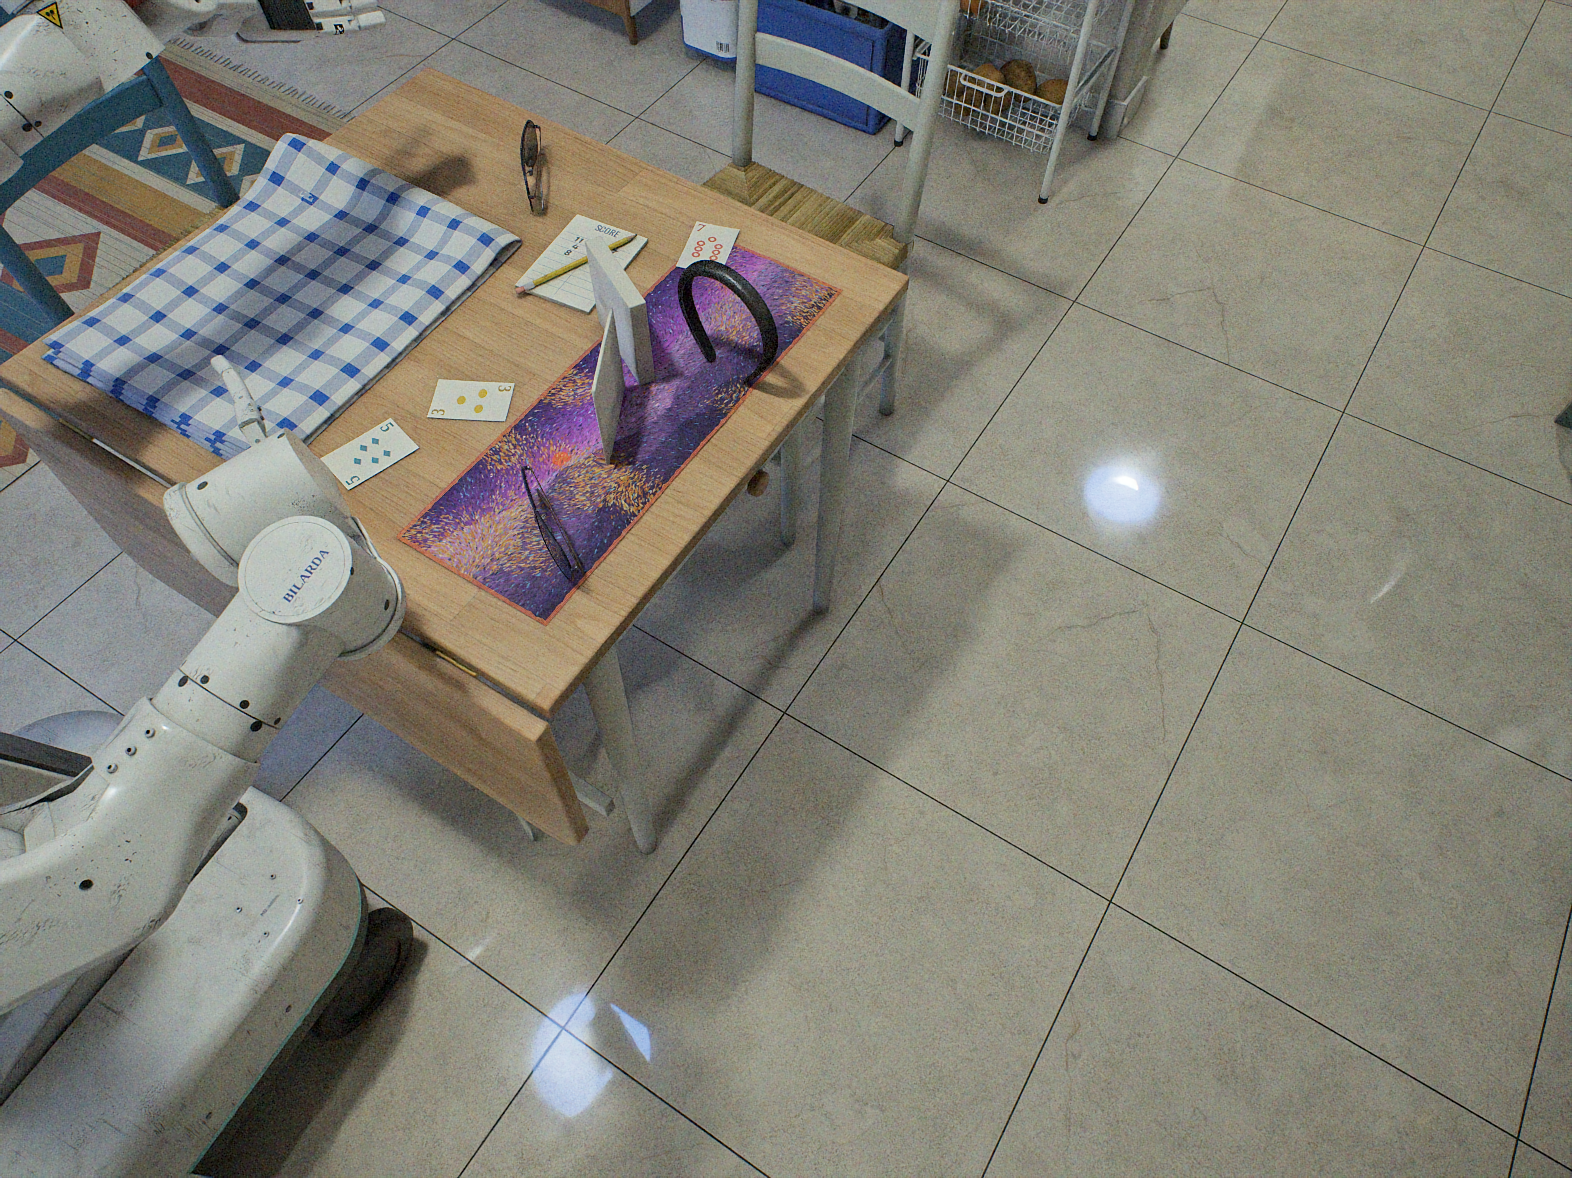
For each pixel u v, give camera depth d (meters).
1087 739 1.860
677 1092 1.554
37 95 0.940
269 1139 1.516
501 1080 1.559
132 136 2.678
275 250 1.364
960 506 2.123
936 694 1.901
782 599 2.001
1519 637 1.984
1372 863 1.753
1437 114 2.821
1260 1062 1.590
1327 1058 1.595
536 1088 1.554
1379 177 2.683
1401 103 2.844
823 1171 1.504
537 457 1.209
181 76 2.811
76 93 0.959
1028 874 1.732
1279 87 2.877
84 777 0.748
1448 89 2.879
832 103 2.735
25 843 0.712
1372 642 1.973
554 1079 1.561
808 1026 1.604
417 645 1.108
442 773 1.807
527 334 1.312
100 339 1.268
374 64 2.865
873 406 2.259
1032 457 2.193
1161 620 1.991
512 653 1.077
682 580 2.020
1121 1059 1.588
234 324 1.294
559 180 1.467
